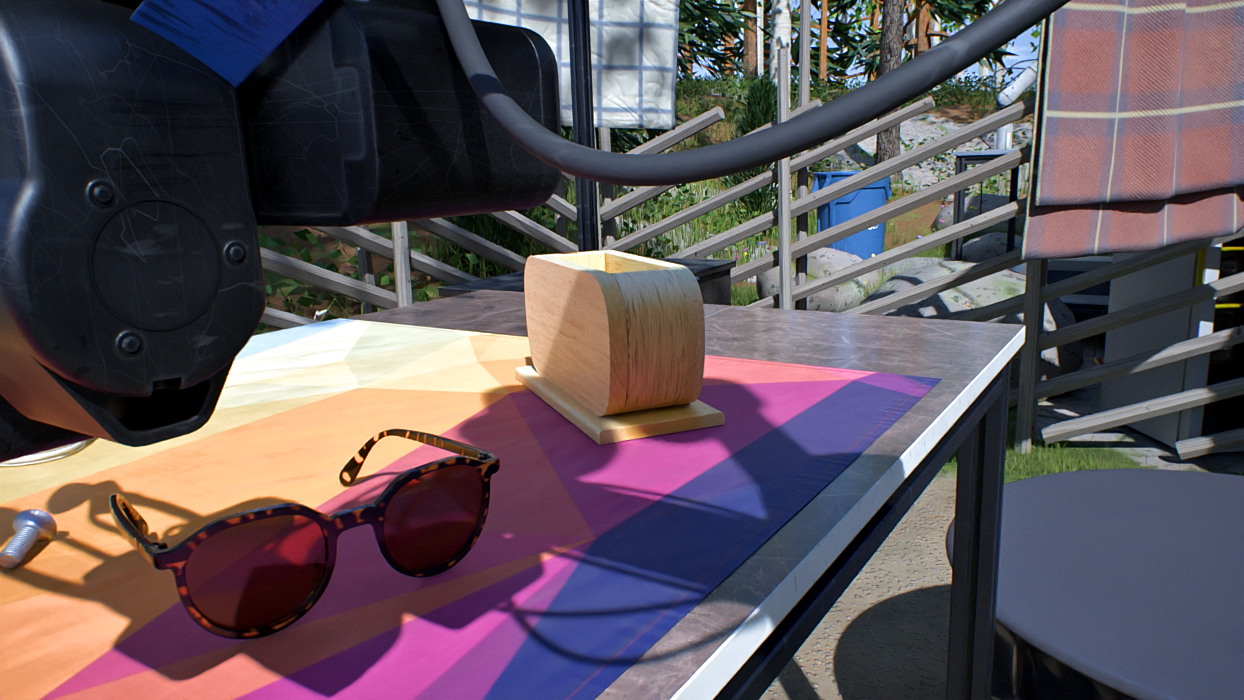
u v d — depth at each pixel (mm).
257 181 164
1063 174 1732
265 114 159
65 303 136
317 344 920
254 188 165
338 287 2429
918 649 1671
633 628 341
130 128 141
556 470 519
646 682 307
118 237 141
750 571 387
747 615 350
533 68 176
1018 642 1019
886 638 1713
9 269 130
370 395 706
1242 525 1231
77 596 382
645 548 411
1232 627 974
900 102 107
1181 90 1835
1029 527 1248
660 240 5967
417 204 157
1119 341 2930
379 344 909
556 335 659
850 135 2860
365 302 2559
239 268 159
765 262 3082
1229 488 1363
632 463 527
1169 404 2550
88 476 536
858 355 792
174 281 150
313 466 541
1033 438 2823
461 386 725
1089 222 1797
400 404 676
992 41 104
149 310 147
